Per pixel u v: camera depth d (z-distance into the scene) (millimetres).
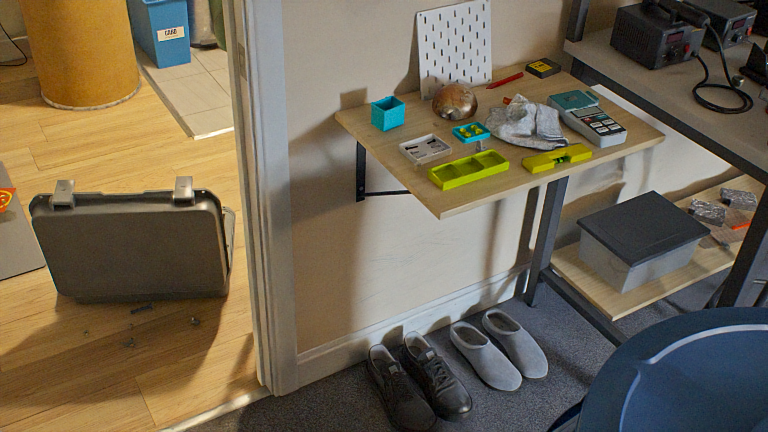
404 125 1697
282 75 1586
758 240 1651
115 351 2268
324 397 2166
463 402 2100
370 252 2055
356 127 1682
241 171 1748
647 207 2370
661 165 2579
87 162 3018
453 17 1748
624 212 2345
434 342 2347
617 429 1062
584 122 1682
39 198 2074
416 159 1569
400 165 1574
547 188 2219
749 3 2197
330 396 2170
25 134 3155
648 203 2387
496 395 2197
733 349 1202
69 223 2085
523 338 2277
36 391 2143
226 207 2686
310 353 2147
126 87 3379
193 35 3787
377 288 2153
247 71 1558
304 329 2086
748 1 2183
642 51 1837
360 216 1960
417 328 2333
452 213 1471
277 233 1818
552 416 2147
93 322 2355
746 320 1252
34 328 2326
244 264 2589
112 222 2099
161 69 3640
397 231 2065
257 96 1589
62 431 2045
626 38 1870
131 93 3419
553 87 1863
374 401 2162
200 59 3736
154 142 3150
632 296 2268
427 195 1496
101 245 2156
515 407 2166
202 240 2184
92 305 2411
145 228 2128
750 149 1591
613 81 1884
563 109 1718
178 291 2324
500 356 2230
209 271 2277
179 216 2108
